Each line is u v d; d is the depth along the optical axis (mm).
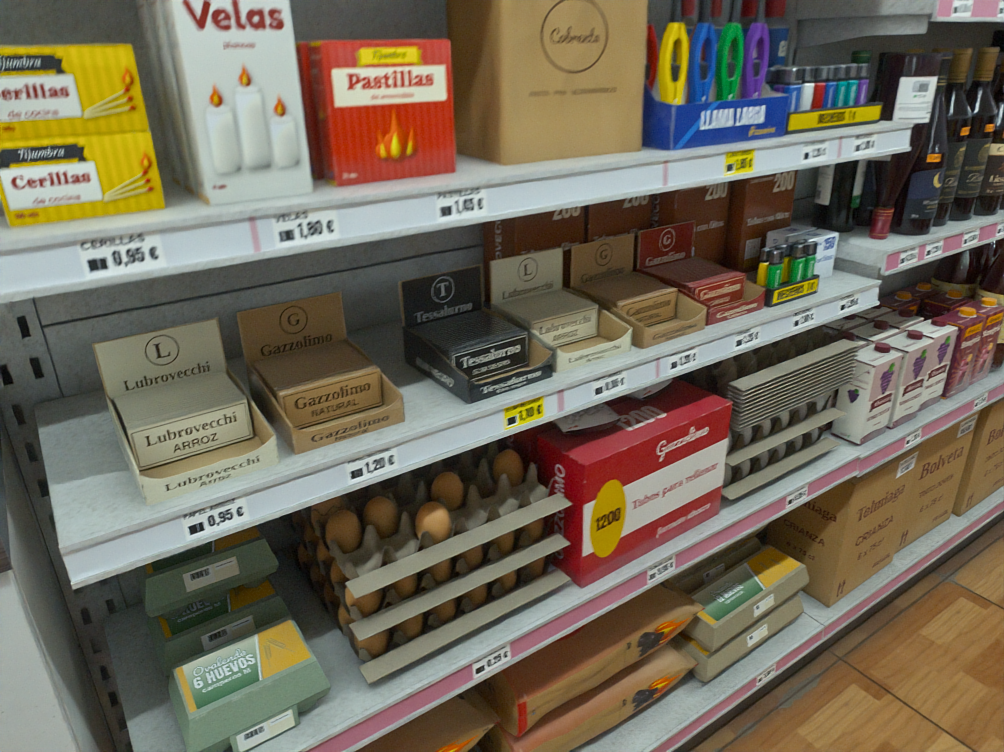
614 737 1251
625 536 1018
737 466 1205
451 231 1074
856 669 1555
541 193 748
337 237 637
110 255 541
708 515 1133
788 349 1163
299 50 669
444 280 917
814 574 1533
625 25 800
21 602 595
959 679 1524
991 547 1915
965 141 1270
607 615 1184
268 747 781
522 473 982
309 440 721
